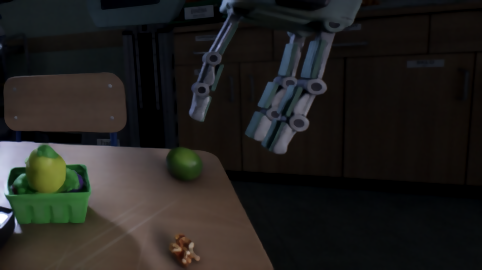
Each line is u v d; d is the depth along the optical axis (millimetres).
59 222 411
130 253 350
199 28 1558
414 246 1165
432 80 1303
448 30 1259
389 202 1394
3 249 380
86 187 414
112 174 512
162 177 486
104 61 2212
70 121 916
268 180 1629
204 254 336
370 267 1105
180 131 1693
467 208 1309
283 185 1597
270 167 1572
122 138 1851
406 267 1089
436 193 1401
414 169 1375
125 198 447
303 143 1504
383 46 1338
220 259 328
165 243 358
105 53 2199
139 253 349
